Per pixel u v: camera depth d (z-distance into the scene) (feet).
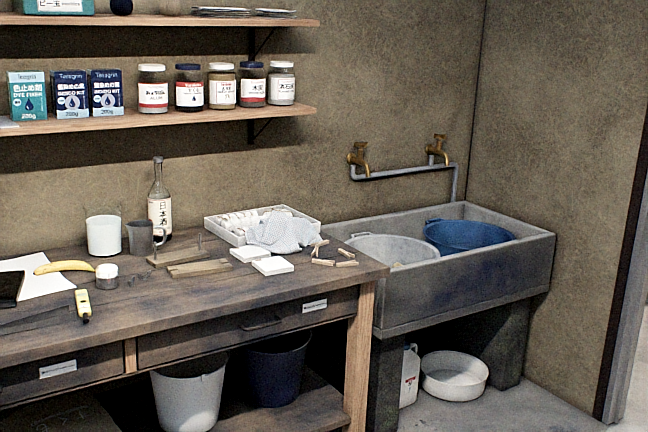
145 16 7.322
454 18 10.145
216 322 6.787
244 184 8.980
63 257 7.545
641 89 8.597
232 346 6.989
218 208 8.867
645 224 8.822
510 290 9.566
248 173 8.968
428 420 9.609
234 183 8.896
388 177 10.279
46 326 6.071
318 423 8.046
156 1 7.740
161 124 7.417
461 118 10.764
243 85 8.156
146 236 7.604
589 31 9.067
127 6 7.150
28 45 7.156
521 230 10.165
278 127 9.026
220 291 6.892
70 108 7.167
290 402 8.384
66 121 7.040
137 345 6.395
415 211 10.518
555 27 9.474
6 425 7.324
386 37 9.576
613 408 9.640
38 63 7.253
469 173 11.137
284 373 8.131
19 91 6.883
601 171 9.201
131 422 7.922
